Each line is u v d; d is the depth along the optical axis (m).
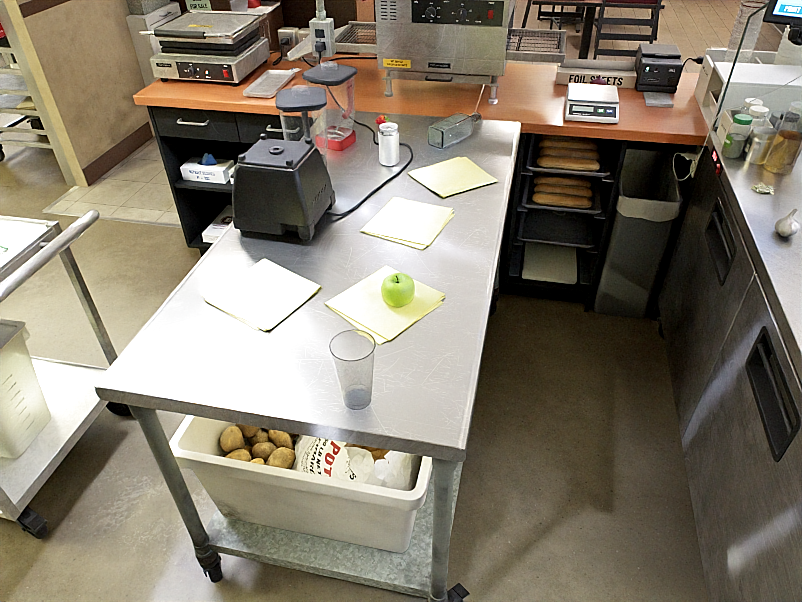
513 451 2.181
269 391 1.196
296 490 1.508
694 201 2.208
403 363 1.250
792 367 1.300
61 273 3.093
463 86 2.558
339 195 1.810
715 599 1.549
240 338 1.319
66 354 2.621
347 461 1.558
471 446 2.202
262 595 1.793
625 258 2.554
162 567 1.865
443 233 1.635
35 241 1.767
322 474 1.578
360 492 1.396
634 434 2.231
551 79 2.606
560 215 2.629
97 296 2.937
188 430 1.555
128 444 2.236
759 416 1.428
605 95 2.274
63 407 2.132
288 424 1.151
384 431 1.113
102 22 3.765
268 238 1.631
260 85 2.588
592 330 2.682
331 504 1.520
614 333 2.664
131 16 3.974
